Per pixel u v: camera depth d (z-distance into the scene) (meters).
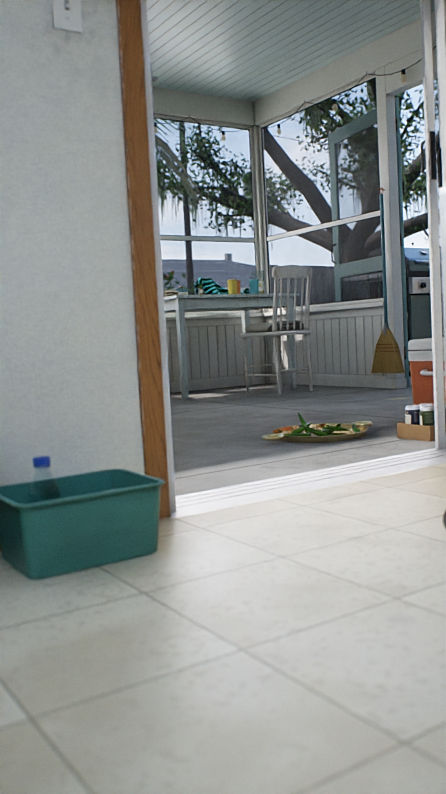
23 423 1.635
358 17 4.721
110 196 1.726
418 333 6.465
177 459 2.699
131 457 1.781
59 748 0.804
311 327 6.002
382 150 5.164
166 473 1.818
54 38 1.639
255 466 2.470
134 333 1.773
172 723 0.845
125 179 1.745
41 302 1.647
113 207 1.732
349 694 0.891
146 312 1.773
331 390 5.403
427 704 0.856
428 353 3.155
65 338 1.680
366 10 4.621
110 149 1.722
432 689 0.891
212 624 1.133
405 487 2.022
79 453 1.709
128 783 0.733
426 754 0.755
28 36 1.607
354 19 4.749
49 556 1.394
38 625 1.165
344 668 0.960
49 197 1.647
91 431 1.723
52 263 1.657
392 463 2.364
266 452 2.748
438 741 0.777
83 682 0.960
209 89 5.972
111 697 0.915
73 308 1.688
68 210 1.672
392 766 0.738
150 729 0.835
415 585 1.254
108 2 1.705
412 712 0.840
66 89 1.659
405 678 0.923
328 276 6.973
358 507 1.826
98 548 1.448
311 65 5.546
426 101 2.465
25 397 1.635
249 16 4.625
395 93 5.095
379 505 1.834
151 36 4.853
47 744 0.813
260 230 6.446
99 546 1.449
